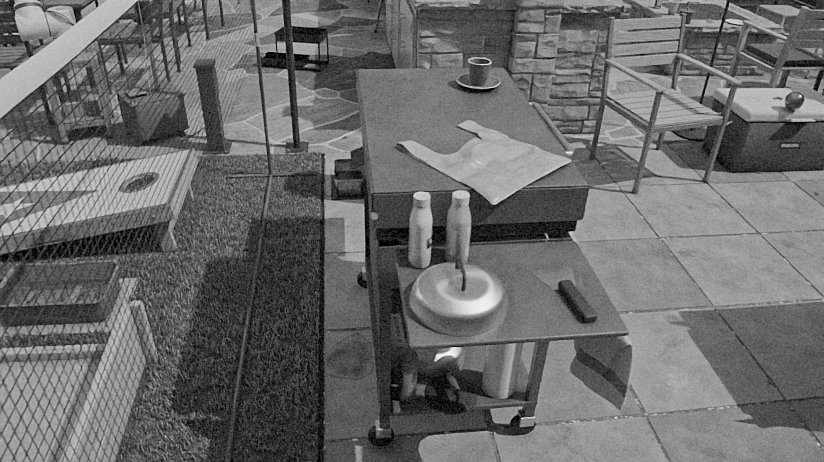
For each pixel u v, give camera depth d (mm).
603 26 3975
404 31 4393
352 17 6928
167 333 2558
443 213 1613
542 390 2365
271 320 2660
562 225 1688
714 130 4077
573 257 1619
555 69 4106
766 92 4002
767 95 3955
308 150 4060
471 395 2090
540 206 1635
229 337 2566
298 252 3089
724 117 3581
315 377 2393
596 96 4237
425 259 1547
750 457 2114
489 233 1675
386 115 1973
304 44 6028
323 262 3059
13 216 3032
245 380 2369
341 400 2302
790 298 2867
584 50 4045
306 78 5216
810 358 2530
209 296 2762
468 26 3882
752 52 4709
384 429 2073
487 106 2058
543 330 1380
